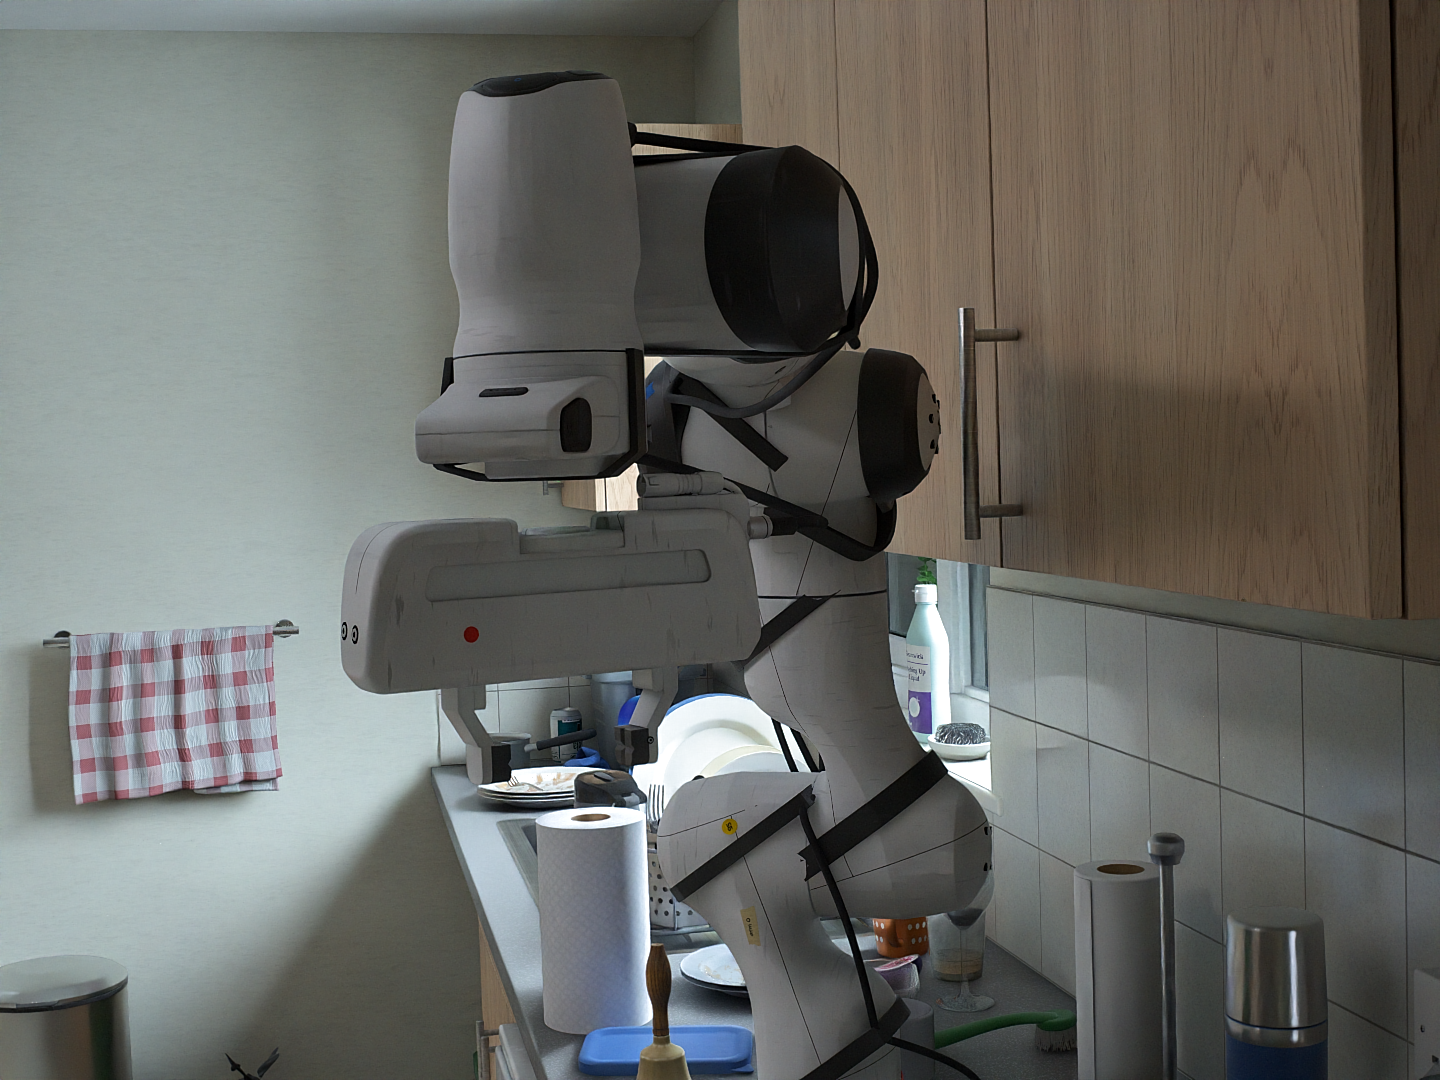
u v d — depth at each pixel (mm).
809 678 1333
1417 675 1397
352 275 3789
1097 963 1717
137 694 3648
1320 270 923
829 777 1344
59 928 3713
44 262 3659
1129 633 1900
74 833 3713
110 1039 3498
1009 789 2258
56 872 3708
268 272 3753
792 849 1344
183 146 3708
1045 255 1270
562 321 803
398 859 3854
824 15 1780
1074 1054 1891
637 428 819
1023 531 1333
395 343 3813
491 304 809
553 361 800
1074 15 1204
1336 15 897
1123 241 1147
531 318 802
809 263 857
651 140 909
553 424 758
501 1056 2214
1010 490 1355
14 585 3670
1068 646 2059
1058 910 2120
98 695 3640
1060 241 1244
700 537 865
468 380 816
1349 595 910
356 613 796
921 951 2280
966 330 1316
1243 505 1012
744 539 878
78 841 3715
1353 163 889
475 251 808
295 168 3756
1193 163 1051
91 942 3728
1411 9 883
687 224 864
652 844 2404
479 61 3827
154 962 3756
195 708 3675
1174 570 1098
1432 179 889
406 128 3801
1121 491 1166
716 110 3727
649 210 872
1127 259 1142
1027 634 2178
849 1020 1346
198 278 3724
